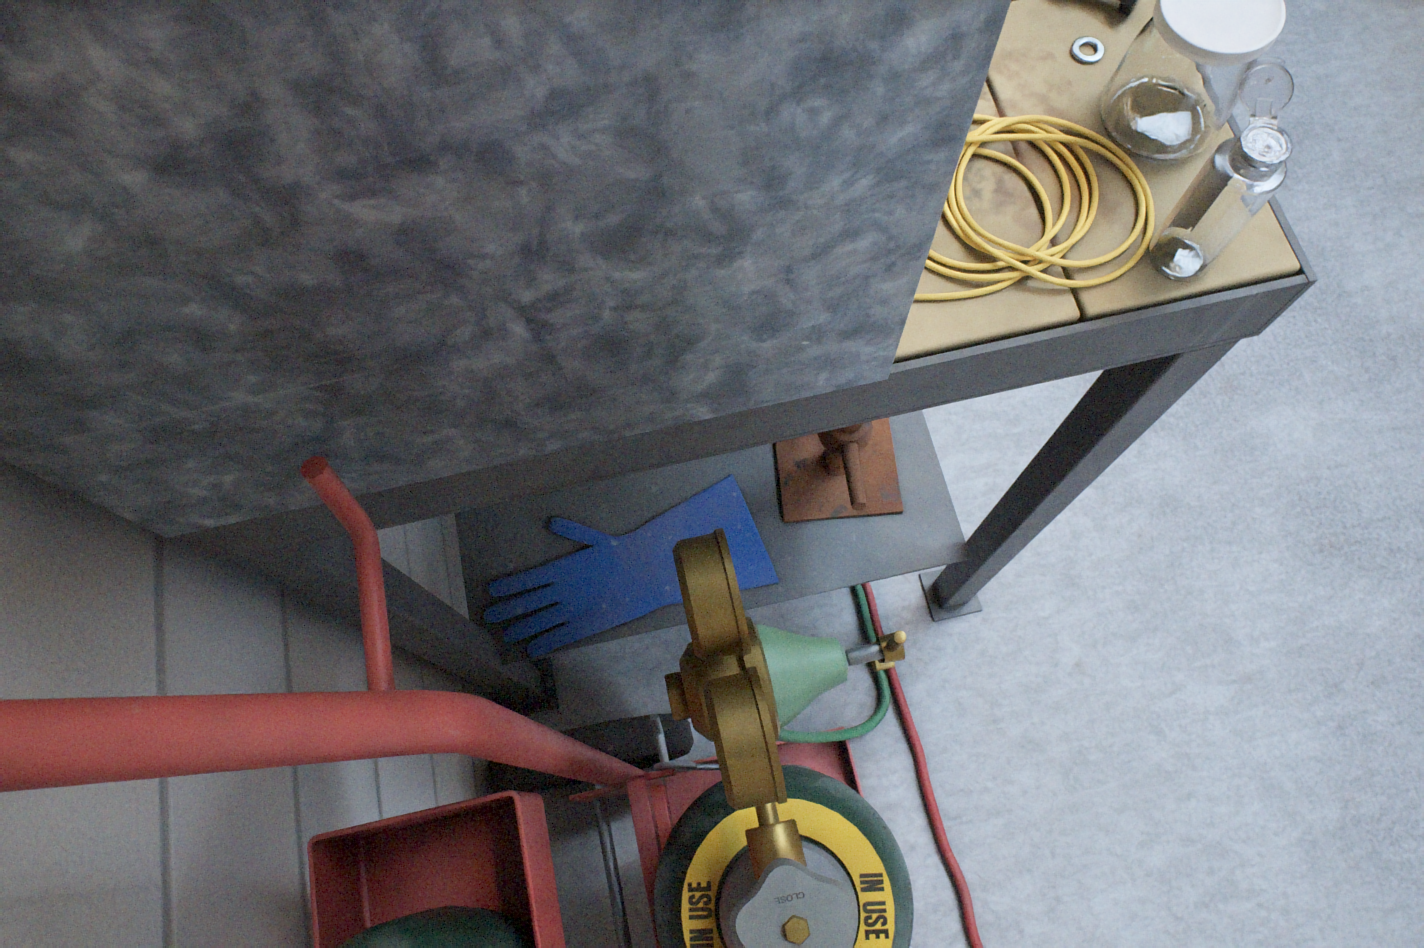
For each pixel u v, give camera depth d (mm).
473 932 473
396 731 352
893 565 1097
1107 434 723
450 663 965
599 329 405
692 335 428
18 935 389
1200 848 1212
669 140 304
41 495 464
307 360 378
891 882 585
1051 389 1432
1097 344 551
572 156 302
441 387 422
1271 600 1313
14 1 214
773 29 271
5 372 342
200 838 534
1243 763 1244
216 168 273
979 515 1371
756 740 440
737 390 494
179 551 579
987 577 1176
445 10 241
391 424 445
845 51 285
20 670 424
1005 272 539
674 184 326
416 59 253
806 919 461
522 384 436
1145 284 533
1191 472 1380
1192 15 487
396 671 929
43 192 268
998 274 531
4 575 427
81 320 324
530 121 283
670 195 331
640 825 839
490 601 1103
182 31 230
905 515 1116
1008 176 560
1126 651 1299
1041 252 533
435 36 248
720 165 322
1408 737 1247
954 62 300
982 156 566
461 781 1065
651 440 539
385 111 268
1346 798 1225
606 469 565
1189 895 1195
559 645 1075
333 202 297
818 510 1117
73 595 471
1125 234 544
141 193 276
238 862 568
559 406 466
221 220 294
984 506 1376
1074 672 1292
